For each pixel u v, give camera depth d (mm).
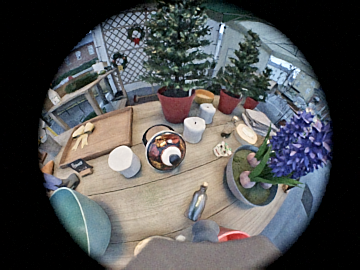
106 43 770
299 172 83
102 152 237
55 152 188
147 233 147
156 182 229
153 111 413
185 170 258
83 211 70
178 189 224
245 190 166
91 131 285
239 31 1156
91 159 233
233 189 171
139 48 1108
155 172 245
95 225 74
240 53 219
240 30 1119
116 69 837
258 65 2206
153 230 154
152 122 365
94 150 250
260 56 1862
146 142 225
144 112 405
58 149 206
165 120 378
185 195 216
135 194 201
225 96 374
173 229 161
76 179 165
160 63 227
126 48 999
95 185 188
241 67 268
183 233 157
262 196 155
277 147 128
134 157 210
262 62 2101
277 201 196
